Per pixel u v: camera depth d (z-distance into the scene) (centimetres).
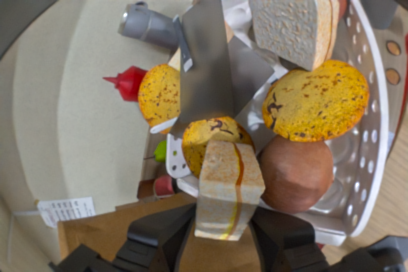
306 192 7.2
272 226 6.1
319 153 7.6
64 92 19.9
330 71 8.7
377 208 16.3
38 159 17.4
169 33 22.8
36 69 12.6
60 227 7.8
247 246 16.8
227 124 16.5
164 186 31.8
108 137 32.7
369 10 8.3
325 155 7.6
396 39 7.5
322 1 5.2
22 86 10.9
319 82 8.8
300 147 8.2
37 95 14.7
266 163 9.6
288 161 8.2
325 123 7.2
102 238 10.5
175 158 21.4
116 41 24.6
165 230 5.9
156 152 36.9
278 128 10.0
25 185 13.9
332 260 20.4
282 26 9.3
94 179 32.3
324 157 7.5
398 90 9.2
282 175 8.2
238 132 16.3
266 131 17.7
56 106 19.3
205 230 10.2
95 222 11.8
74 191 27.3
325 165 7.3
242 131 16.2
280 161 8.6
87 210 31.7
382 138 5.3
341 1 6.1
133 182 44.4
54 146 20.8
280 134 9.8
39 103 15.6
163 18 20.6
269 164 9.3
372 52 5.4
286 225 5.7
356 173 8.9
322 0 5.1
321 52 8.6
